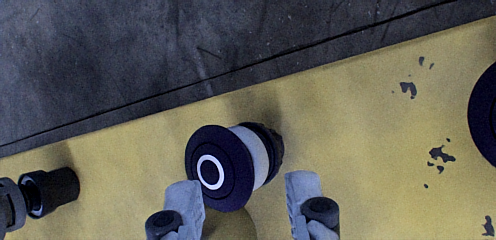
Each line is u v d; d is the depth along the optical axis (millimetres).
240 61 1428
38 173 320
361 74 199
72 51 1910
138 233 309
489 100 133
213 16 1456
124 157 302
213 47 1479
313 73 212
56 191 320
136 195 303
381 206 205
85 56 1866
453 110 180
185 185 185
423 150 190
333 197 218
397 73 190
